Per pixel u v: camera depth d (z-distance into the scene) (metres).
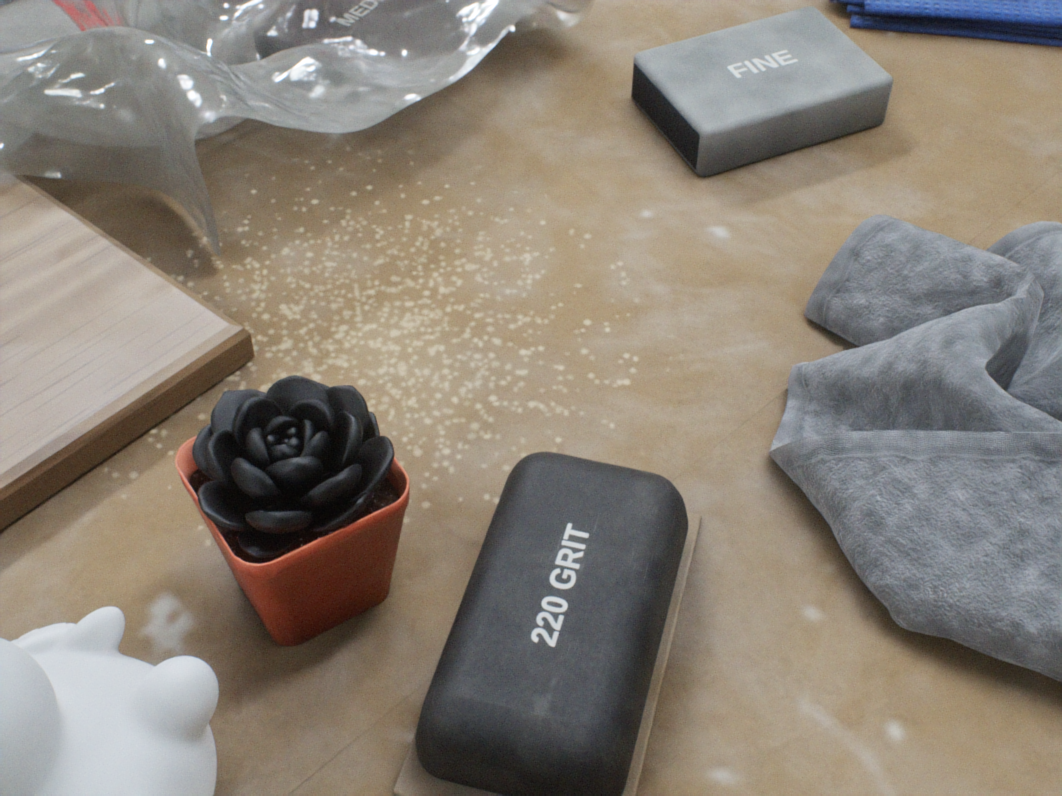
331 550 0.418
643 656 0.419
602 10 0.711
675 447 0.510
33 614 0.460
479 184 0.615
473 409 0.523
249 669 0.445
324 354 0.542
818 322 0.551
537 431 0.515
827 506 0.474
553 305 0.562
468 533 0.483
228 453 0.422
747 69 0.632
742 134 0.610
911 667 0.448
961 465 0.449
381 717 0.434
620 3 0.716
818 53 0.641
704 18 0.707
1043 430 0.445
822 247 0.587
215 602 0.463
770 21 0.659
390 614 0.460
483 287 0.569
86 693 0.383
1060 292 0.518
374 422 0.436
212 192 0.609
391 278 0.572
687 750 0.427
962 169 0.623
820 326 0.554
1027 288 0.483
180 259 0.579
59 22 2.059
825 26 0.656
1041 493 0.440
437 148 0.632
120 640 0.408
